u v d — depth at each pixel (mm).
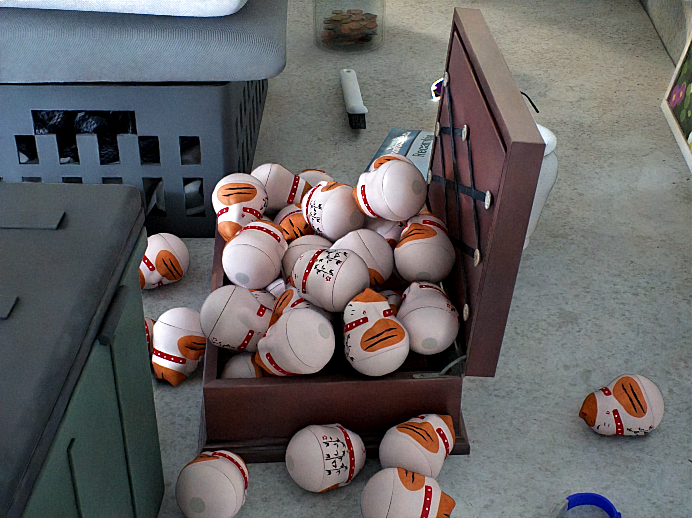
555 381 1107
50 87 1247
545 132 1283
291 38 1938
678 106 1607
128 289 767
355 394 982
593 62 1839
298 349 941
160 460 945
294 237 1136
